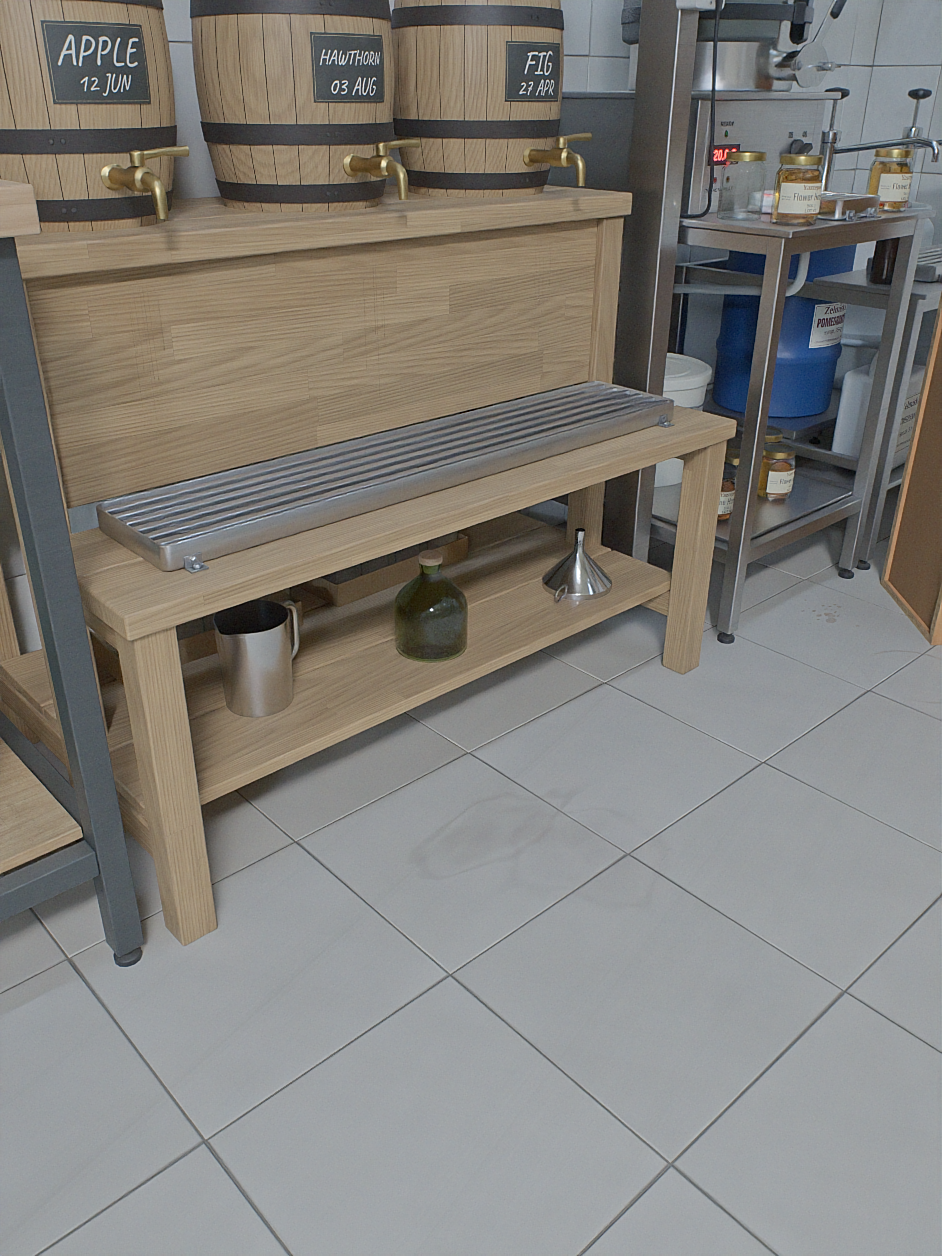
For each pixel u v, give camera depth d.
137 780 1.309
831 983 1.241
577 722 1.746
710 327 2.676
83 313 1.199
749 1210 0.986
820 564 2.334
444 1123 1.068
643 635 2.026
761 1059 1.140
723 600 1.966
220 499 1.271
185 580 1.134
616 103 1.853
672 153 1.701
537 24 1.524
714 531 1.787
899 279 1.980
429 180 1.630
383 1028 1.176
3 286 0.892
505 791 1.573
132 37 1.158
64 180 1.179
